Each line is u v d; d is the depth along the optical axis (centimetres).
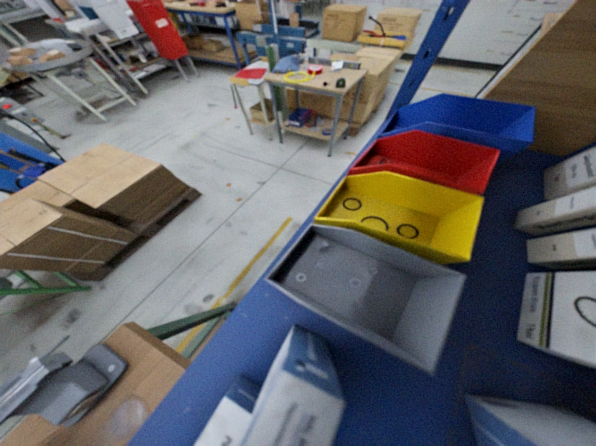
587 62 27.1
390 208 30.2
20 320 133.0
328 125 199.7
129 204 136.0
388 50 187.0
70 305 136.9
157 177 142.5
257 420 10.1
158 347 52.8
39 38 342.2
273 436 9.7
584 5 23.4
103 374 48.3
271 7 214.3
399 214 29.6
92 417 45.2
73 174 136.7
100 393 46.4
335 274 25.2
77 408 41.7
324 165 200.7
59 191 133.7
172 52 271.4
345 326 15.9
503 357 20.3
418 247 20.4
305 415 10.0
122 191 127.5
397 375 19.9
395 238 20.8
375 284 24.3
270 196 181.8
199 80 314.8
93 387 44.2
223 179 195.8
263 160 208.3
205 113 261.9
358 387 19.5
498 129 34.2
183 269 147.6
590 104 30.7
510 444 14.5
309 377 11.4
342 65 151.2
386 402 18.8
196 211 176.0
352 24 208.9
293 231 161.2
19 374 40.5
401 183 25.5
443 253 19.2
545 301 20.8
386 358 20.6
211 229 165.3
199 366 20.9
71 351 122.1
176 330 71.6
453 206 25.5
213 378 20.3
